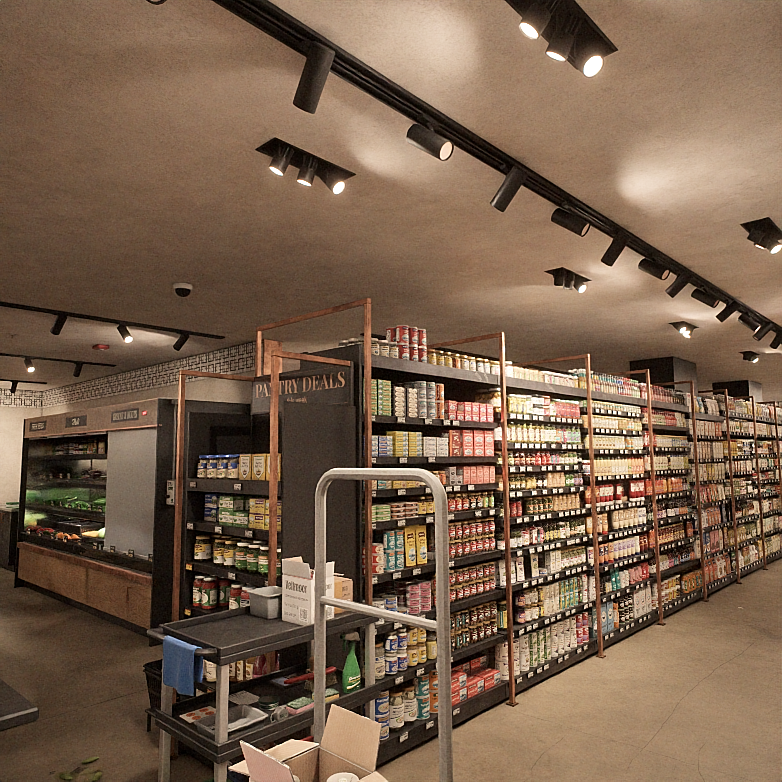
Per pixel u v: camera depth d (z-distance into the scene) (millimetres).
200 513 3536
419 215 3017
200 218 3036
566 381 5013
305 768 1285
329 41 1756
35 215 2994
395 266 3814
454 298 4593
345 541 3130
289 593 2532
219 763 2059
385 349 3472
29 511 8005
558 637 4628
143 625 5445
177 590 3396
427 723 3441
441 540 1224
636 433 5904
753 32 1750
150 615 5318
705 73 1930
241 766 1245
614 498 5608
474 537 3943
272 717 2346
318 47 1696
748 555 8338
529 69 1896
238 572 3092
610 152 2415
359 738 1253
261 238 3314
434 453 3710
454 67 1882
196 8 1633
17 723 2098
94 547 6289
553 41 1688
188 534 3473
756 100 2081
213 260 3675
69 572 6696
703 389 11073
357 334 5897
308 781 1288
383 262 3734
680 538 6581
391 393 3495
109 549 6129
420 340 3719
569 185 2702
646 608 5800
